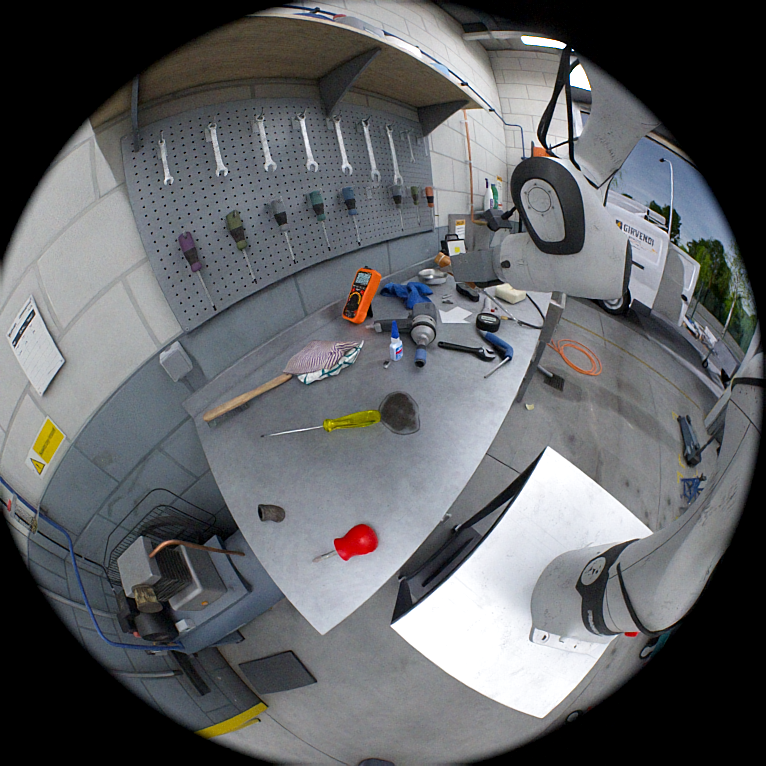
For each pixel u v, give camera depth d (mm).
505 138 1049
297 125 317
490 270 279
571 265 157
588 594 84
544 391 1514
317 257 631
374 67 177
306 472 399
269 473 402
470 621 168
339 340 696
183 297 396
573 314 2312
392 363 587
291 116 286
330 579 258
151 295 338
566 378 1563
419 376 541
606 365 1575
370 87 301
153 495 480
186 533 626
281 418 501
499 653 115
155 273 312
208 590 362
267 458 427
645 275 1374
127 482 390
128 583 171
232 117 194
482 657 118
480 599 190
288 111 268
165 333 406
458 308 758
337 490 368
